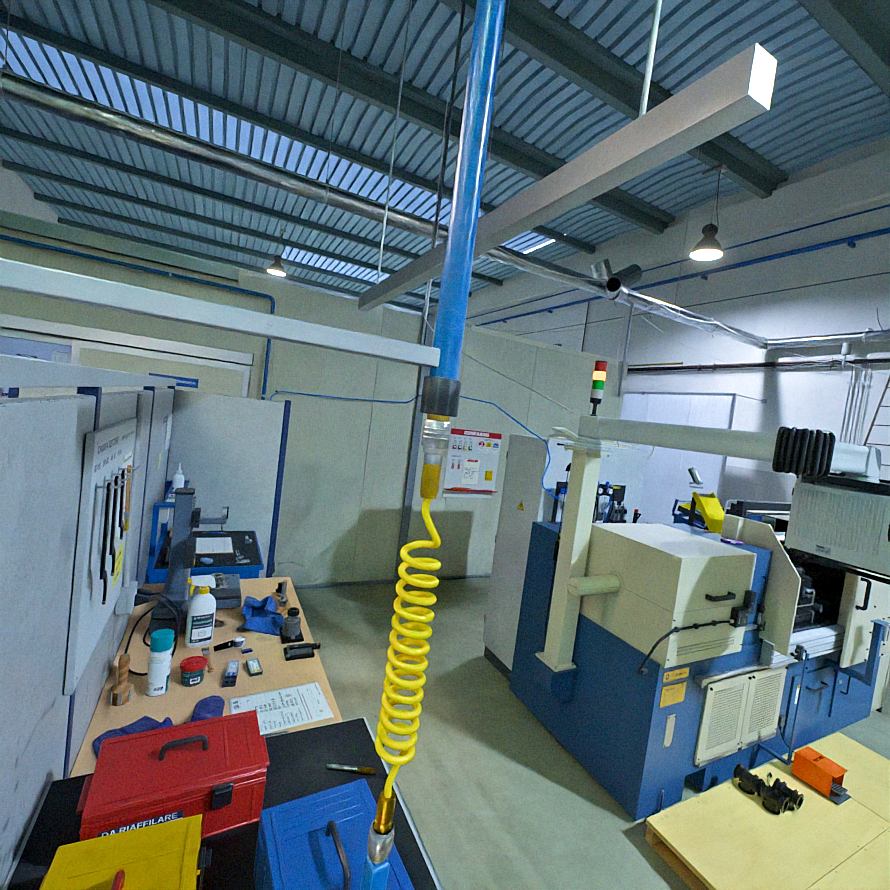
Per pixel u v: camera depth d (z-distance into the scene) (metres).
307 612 4.142
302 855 0.768
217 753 0.970
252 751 0.987
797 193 8.250
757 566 2.603
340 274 18.939
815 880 1.996
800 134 7.491
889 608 3.175
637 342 11.304
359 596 4.631
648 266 11.214
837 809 2.426
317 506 4.621
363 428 4.758
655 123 0.870
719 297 9.521
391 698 0.498
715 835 2.162
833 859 2.115
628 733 2.387
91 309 3.622
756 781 2.434
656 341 10.810
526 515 3.424
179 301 0.370
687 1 5.540
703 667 2.439
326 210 12.838
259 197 12.554
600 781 2.518
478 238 1.460
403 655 0.533
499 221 1.353
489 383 5.414
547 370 5.795
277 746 1.159
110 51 7.594
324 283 20.966
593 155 1.016
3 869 0.778
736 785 2.505
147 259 3.708
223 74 7.863
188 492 2.114
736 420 8.982
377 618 4.203
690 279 10.159
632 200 9.962
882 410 7.025
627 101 6.772
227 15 6.339
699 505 3.159
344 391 4.625
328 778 1.081
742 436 2.007
